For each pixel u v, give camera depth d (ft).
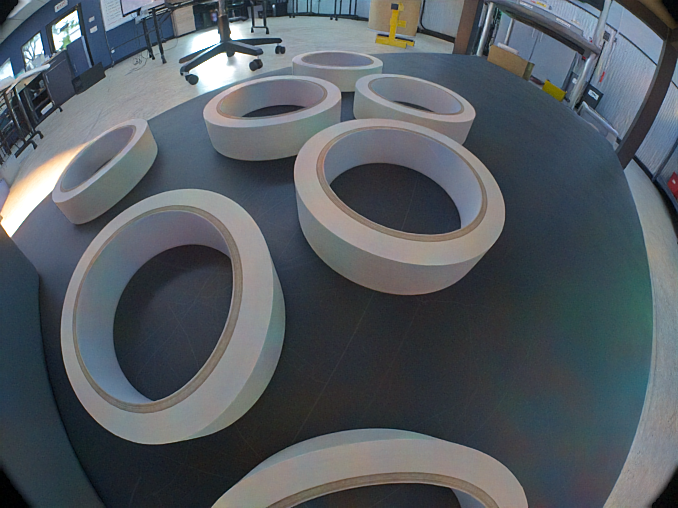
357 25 7.655
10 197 1.505
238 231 0.274
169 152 0.510
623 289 0.341
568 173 0.596
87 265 0.229
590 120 2.149
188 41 7.416
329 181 0.436
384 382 0.265
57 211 0.392
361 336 0.297
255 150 0.458
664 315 0.929
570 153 0.710
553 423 0.210
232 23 11.879
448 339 0.296
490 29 5.955
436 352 0.286
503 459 0.194
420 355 0.284
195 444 0.199
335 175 0.451
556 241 0.408
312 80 0.571
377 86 0.623
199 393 0.173
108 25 6.152
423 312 0.317
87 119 2.672
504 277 0.353
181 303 0.302
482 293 0.336
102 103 3.118
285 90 0.605
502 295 0.334
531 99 1.117
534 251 0.388
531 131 0.741
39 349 0.179
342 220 0.291
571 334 0.290
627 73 2.576
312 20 8.932
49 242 0.333
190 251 0.351
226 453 0.200
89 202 0.346
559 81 4.493
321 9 10.739
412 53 1.290
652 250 1.476
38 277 0.270
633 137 0.930
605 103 4.171
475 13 1.464
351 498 0.180
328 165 0.398
